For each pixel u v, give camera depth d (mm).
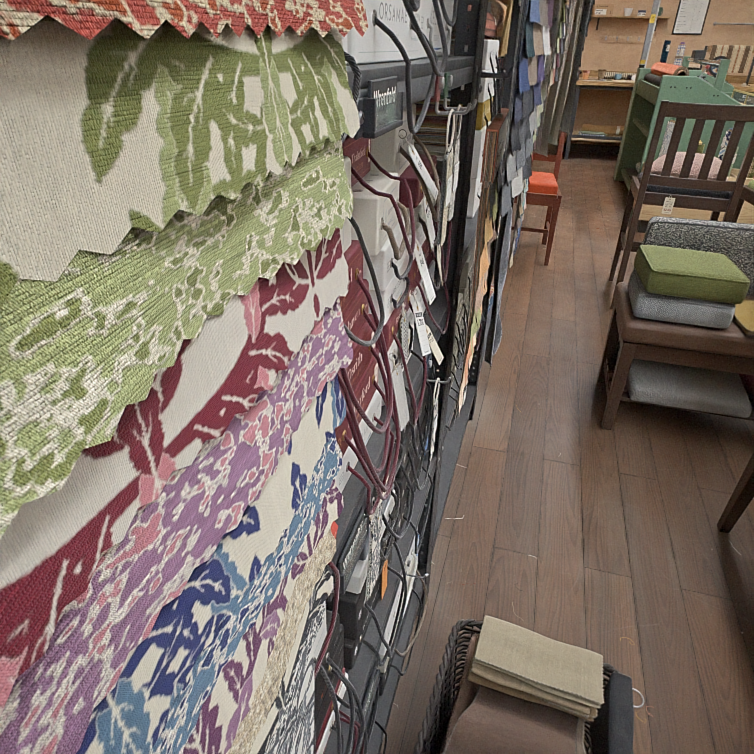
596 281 3535
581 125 7752
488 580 1545
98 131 81
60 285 78
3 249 69
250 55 119
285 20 131
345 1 156
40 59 71
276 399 165
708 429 2182
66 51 75
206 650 155
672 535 1702
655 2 5549
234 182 113
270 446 161
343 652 699
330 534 274
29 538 81
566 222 4706
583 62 7400
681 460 2014
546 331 2900
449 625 1423
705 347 1897
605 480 1912
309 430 202
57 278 77
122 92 85
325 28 148
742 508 1632
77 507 91
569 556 1624
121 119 85
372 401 631
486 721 836
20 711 85
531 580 1548
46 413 75
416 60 582
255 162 120
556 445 2074
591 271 3691
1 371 69
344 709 734
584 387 2431
